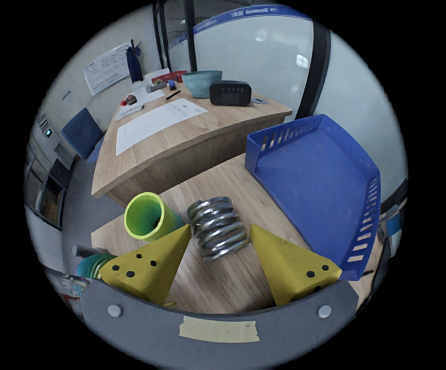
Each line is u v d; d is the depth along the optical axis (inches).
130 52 30.92
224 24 10.27
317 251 4.64
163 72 45.70
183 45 26.41
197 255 5.35
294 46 6.84
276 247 2.65
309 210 6.02
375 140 4.82
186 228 4.31
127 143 10.80
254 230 4.15
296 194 6.66
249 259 5.12
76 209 36.38
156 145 9.99
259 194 7.00
